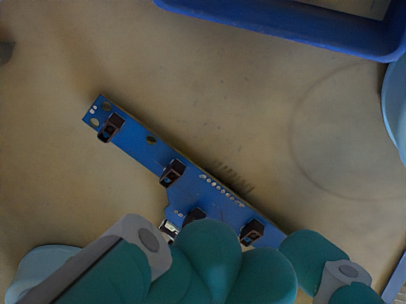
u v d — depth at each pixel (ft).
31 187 0.738
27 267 0.796
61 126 0.651
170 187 0.648
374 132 0.555
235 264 0.426
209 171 0.635
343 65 0.515
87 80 0.597
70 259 0.328
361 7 0.459
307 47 0.512
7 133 0.681
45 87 0.618
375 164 0.581
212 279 0.417
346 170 0.595
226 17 0.438
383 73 0.511
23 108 0.647
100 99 0.592
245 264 0.437
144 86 0.585
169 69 0.563
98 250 0.329
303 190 0.628
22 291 0.787
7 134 0.682
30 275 0.769
